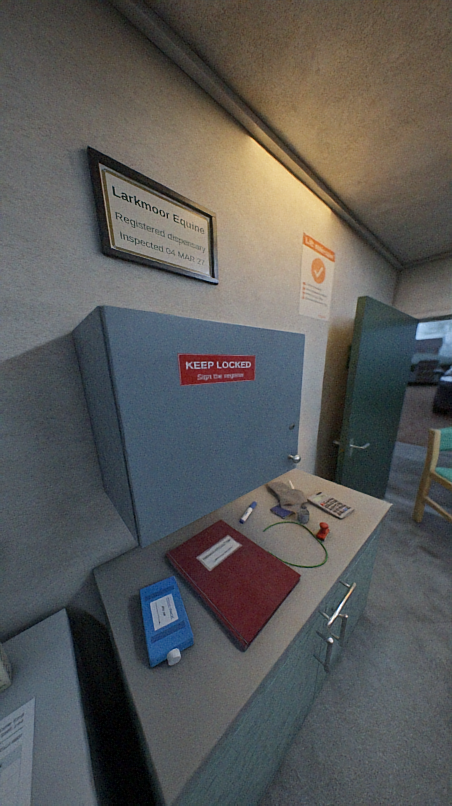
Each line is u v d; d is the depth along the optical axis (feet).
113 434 1.291
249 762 1.626
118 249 1.727
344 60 1.794
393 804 2.093
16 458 1.589
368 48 1.729
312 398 4.124
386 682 2.897
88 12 1.394
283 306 3.109
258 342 1.652
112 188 1.630
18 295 1.438
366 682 2.901
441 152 2.596
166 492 1.389
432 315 5.322
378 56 1.775
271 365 1.799
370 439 4.939
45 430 1.664
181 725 1.161
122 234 1.725
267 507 2.943
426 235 4.276
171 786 0.992
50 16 1.301
